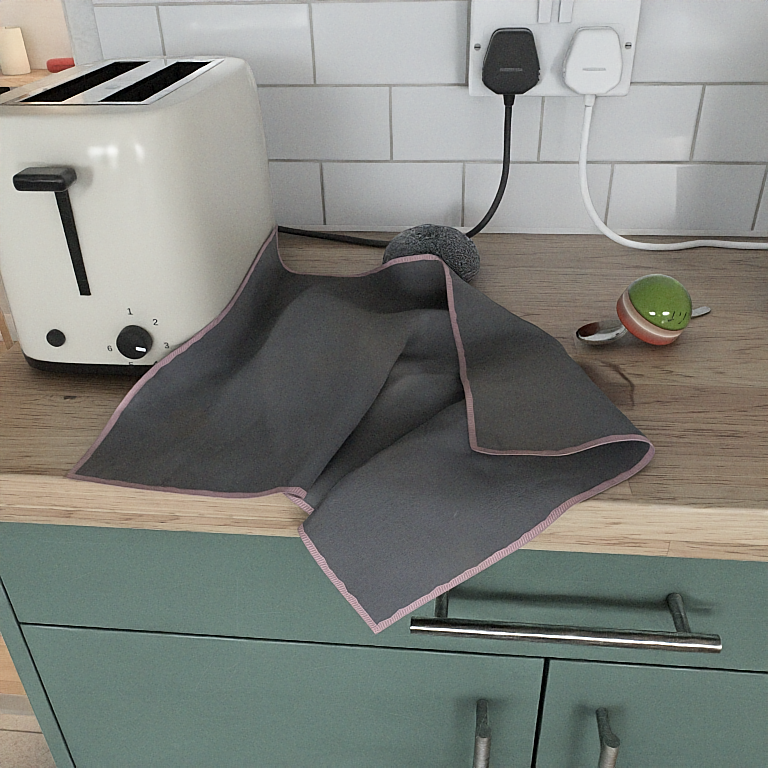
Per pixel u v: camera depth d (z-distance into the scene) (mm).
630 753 623
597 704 596
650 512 442
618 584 527
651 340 591
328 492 457
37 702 668
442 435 480
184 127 506
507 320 620
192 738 673
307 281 718
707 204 784
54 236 514
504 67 676
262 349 563
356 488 450
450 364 575
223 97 572
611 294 682
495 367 546
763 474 462
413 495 452
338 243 804
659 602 533
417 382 536
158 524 486
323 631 583
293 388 525
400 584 462
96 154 486
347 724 640
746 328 621
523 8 670
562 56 687
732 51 709
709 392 541
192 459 484
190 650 610
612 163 772
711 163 763
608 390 545
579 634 498
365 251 783
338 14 725
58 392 561
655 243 784
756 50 706
